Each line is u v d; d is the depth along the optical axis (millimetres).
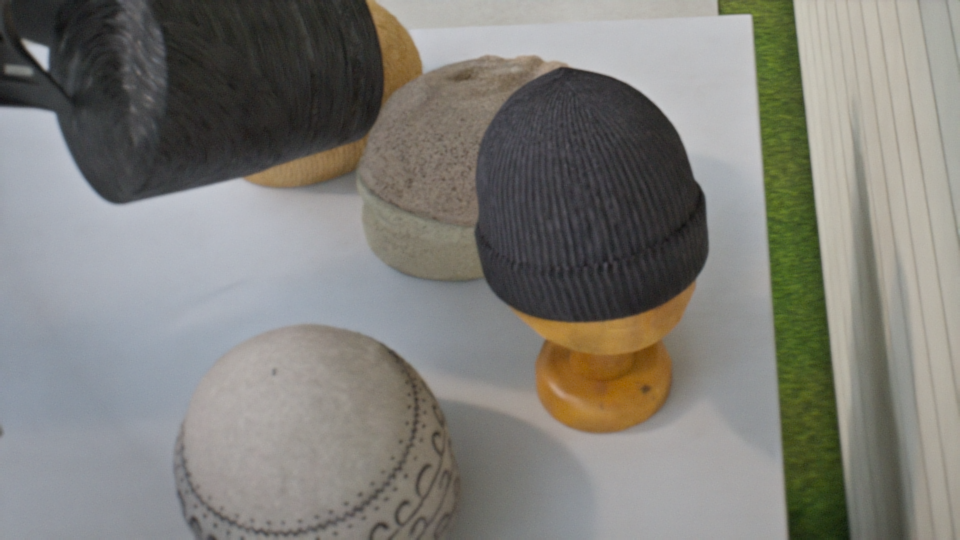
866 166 2243
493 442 1922
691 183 1801
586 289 1750
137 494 1898
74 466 1923
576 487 1883
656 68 2254
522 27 2308
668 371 1939
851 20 2342
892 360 2053
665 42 2281
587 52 2276
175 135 1794
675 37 2285
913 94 1758
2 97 1867
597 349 1791
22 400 1979
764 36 3399
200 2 1809
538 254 1754
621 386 1921
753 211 2105
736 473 1885
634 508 1864
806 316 2994
